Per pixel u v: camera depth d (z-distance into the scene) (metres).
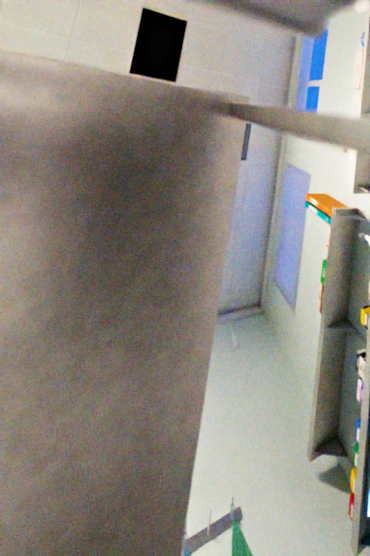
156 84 0.410
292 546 1.178
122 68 2.100
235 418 1.625
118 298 0.373
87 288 0.356
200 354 0.425
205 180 0.441
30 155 0.333
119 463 0.365
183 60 2.339
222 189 0.455
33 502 0.320
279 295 2.336
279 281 2.398
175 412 0.403
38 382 0.327
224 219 0.454
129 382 0.375
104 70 0.377
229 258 2.468
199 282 0.429
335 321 1.560
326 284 1.555
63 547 0.332
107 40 2.059
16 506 0.313
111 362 0.365
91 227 0.361
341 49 2.158
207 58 2.448
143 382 0.383
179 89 0.427
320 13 0.154
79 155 0.358
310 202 1.892
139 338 0.383
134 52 2.137
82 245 0.355
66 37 1.936
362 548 1.161
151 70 2.194
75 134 0.357
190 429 0.412
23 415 0.319
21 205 0.327
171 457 0.397
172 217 0.413
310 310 1.936
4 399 0.312
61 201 0.346
